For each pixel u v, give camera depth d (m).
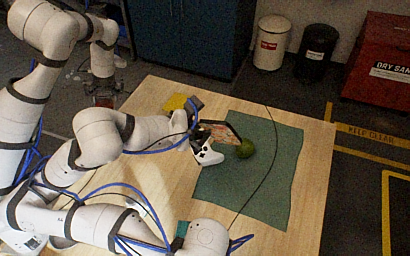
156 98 1.403
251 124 1.296
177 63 2.813
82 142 0.531
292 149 1.205
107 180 1.104
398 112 2.589
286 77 2.895
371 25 2.330
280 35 2.656
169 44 2.696
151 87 1.455
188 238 0.632
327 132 1.273
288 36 2.757
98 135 0.527
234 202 1.046
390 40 2.191
